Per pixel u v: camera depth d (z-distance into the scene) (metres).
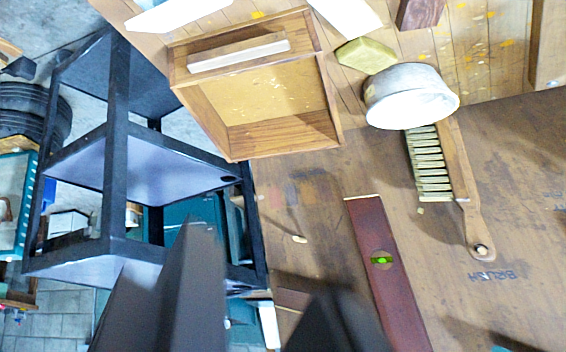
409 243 0.719
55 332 4.089
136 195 1.911
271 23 0.602
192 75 0.623
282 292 0.755
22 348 4.223
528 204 0.656
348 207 0.737
